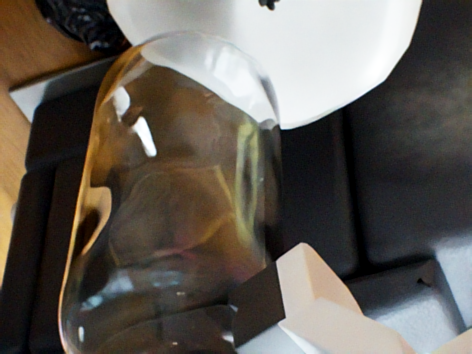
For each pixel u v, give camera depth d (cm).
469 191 23.3
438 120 25.1
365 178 24.9
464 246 22.9
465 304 24.4
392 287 22.4
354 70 22.6
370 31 22.1
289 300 14.7
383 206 24.0
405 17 22.0
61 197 29.1
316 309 14.1
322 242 24.1
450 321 22.9
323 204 24.8
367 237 23.8
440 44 26.8
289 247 24.4
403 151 24.9
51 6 28.1
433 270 22.5
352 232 24.2
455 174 23.8
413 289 22.3
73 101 31.9
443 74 26.1
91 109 31.2
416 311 22.3
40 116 32.1
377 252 23.4
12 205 34.8
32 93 32.6
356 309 16.1
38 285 27.2
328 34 22.5
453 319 22.9
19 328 26.4
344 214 24.4
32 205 29.4
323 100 23.3
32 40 31.4
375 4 21.8
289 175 26.0
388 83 26.7
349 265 23.5
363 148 25.6
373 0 21.7
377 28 22.0
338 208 24.6
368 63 22.5
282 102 23.3
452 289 24.0
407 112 25.7
